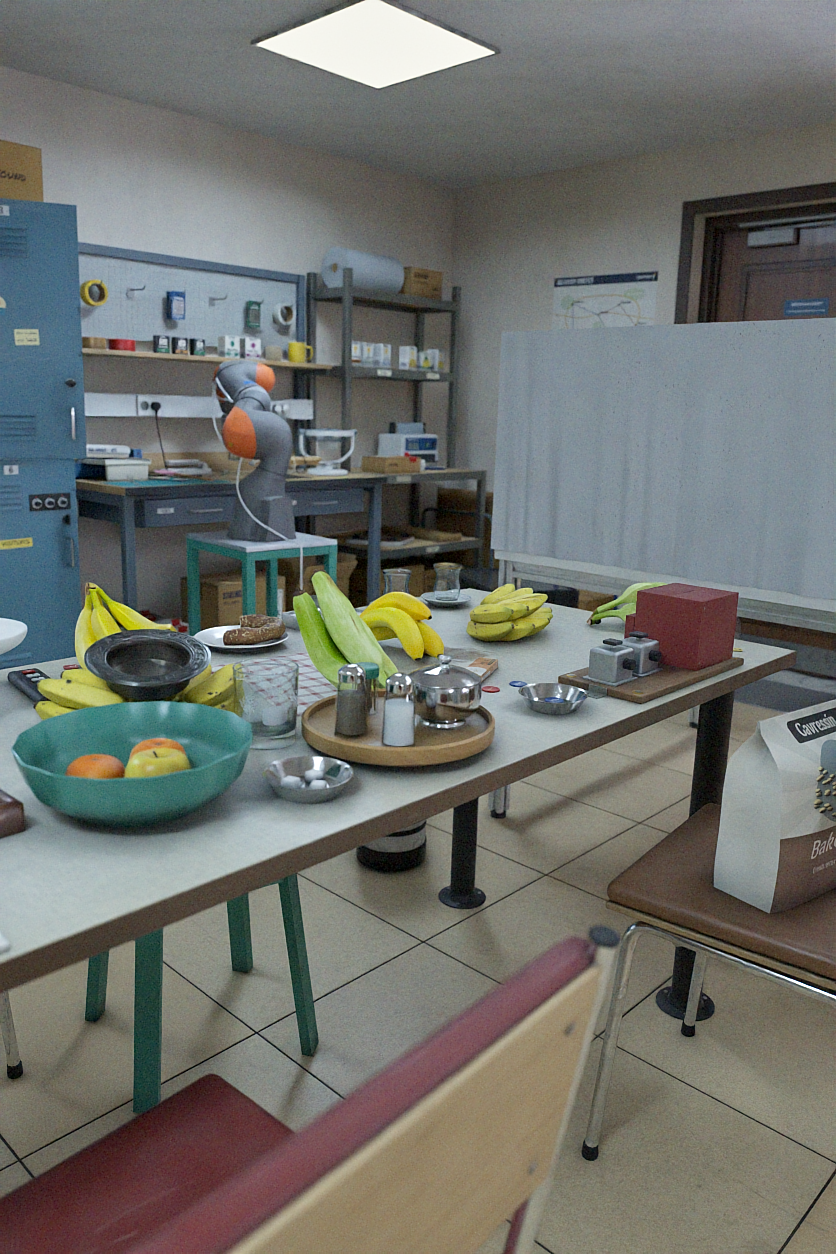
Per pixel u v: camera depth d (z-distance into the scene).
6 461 3.242
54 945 0.734
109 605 1.487
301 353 4.396
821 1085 1.668
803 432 1.971
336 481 4.113
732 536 2.113
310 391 4.659
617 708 1.367
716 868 1.384
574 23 2.944
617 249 4.570
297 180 4.451
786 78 3.353
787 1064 1.722
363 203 4.762
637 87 3.506
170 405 4.047
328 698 1.261
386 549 4.563
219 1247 0.391
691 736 3.516
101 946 0.766
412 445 4.941
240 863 0.871
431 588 4.937
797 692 4.126
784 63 3.211
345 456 4.385
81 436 3.256
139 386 4.052
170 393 4.165
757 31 2.952
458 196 5.193
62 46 3.230
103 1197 0.810
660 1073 1.693
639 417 2.230
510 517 2.530
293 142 4.370
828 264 4.081
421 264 5.122
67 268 3.127
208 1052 1.718
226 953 2.036
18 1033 1.751
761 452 2.045
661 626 1.566
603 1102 1.465
